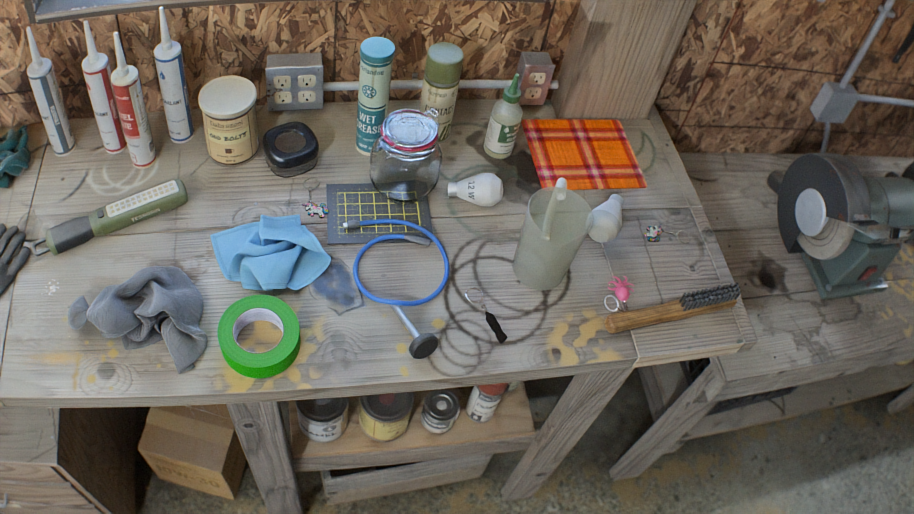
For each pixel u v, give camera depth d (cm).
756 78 154.1
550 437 151.2
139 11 111.1
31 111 123.5
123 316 98.5
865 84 160.8
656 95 145.6
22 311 101.4
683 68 148.3
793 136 174.2
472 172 133.4
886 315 150.7
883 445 216.9
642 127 148.8
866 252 140.5
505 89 126.0
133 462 178.3
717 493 200.6
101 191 118.2
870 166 183.5
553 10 130.5
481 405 151.2
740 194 166.2
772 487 203.5
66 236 107.4
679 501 197.8
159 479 178.7
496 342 112.7
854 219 123.9
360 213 123.4
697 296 118.1
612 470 198.6
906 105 165.9
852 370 152.4
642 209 135.0
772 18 139.1
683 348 116.9
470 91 144.6
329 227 120.6
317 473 188.6
